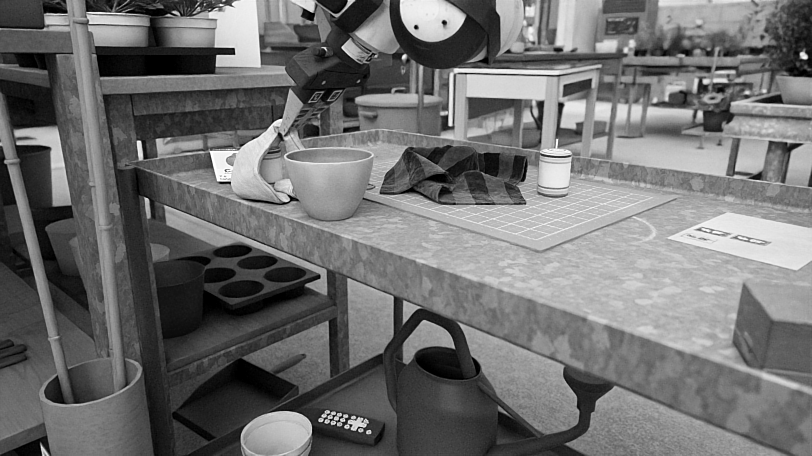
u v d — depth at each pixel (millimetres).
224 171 843
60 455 609
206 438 1311
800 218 674
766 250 565
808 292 366
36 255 599
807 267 526
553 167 738
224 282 1290
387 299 2024
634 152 4844
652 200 738
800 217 678
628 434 1335
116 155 902
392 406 1081
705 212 696
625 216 668
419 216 673
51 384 635
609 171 850
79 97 592
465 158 797
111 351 658
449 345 1717
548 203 721
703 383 320
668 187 798
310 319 1265
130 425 629
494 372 1577
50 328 620
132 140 915
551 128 2101
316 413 1102
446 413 913
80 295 1326
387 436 1074
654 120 6908
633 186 822
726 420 316
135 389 631
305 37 4608
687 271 514
